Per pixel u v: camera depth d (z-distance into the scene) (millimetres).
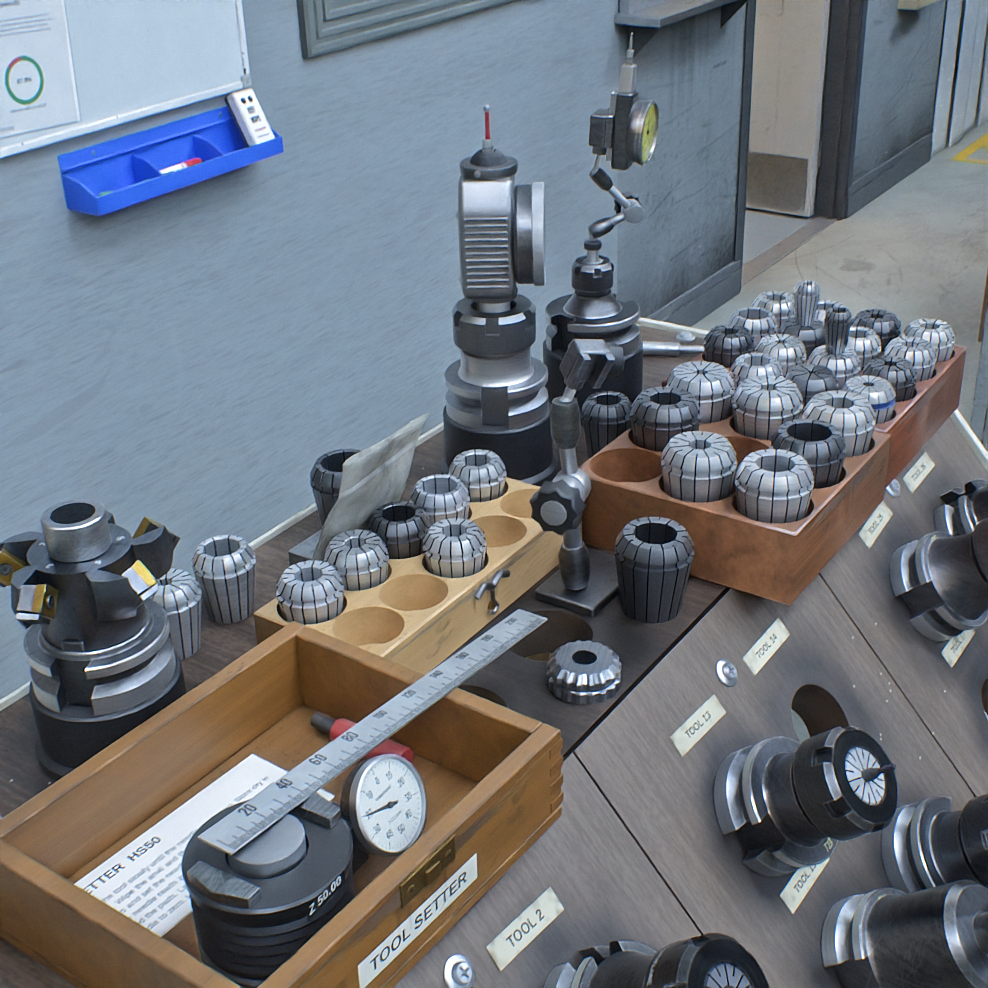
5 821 535
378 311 3027
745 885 665
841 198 5200
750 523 724
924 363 871
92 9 2206
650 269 4046
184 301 2541
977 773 818
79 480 2437
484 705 590
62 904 497
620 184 3776
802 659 763
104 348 2411
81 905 495
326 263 2844
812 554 742
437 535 712
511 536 769
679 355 1034
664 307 4172
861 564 835
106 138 2305
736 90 4229
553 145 3449
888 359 859
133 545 604
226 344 2659
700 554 751
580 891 603
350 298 2936
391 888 497
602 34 3512
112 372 2439
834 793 629
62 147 2236
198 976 464
